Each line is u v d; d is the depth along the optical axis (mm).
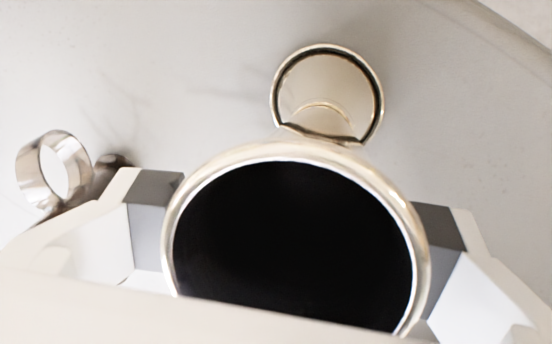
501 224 110
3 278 59
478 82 92
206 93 165
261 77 146
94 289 53
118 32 170
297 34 127
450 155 113
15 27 198
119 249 87
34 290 55
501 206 107
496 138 97
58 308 51
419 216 59
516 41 75
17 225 298
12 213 293
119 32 170
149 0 153
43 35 193
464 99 99
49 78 207
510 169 98
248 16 134
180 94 173
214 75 158
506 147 96
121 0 159
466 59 91
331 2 112
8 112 238
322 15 117
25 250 75
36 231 79
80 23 178
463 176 113
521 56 76
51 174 249
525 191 97
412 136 120
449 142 111
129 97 189
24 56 207
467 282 50
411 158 125
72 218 80
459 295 53
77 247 80
